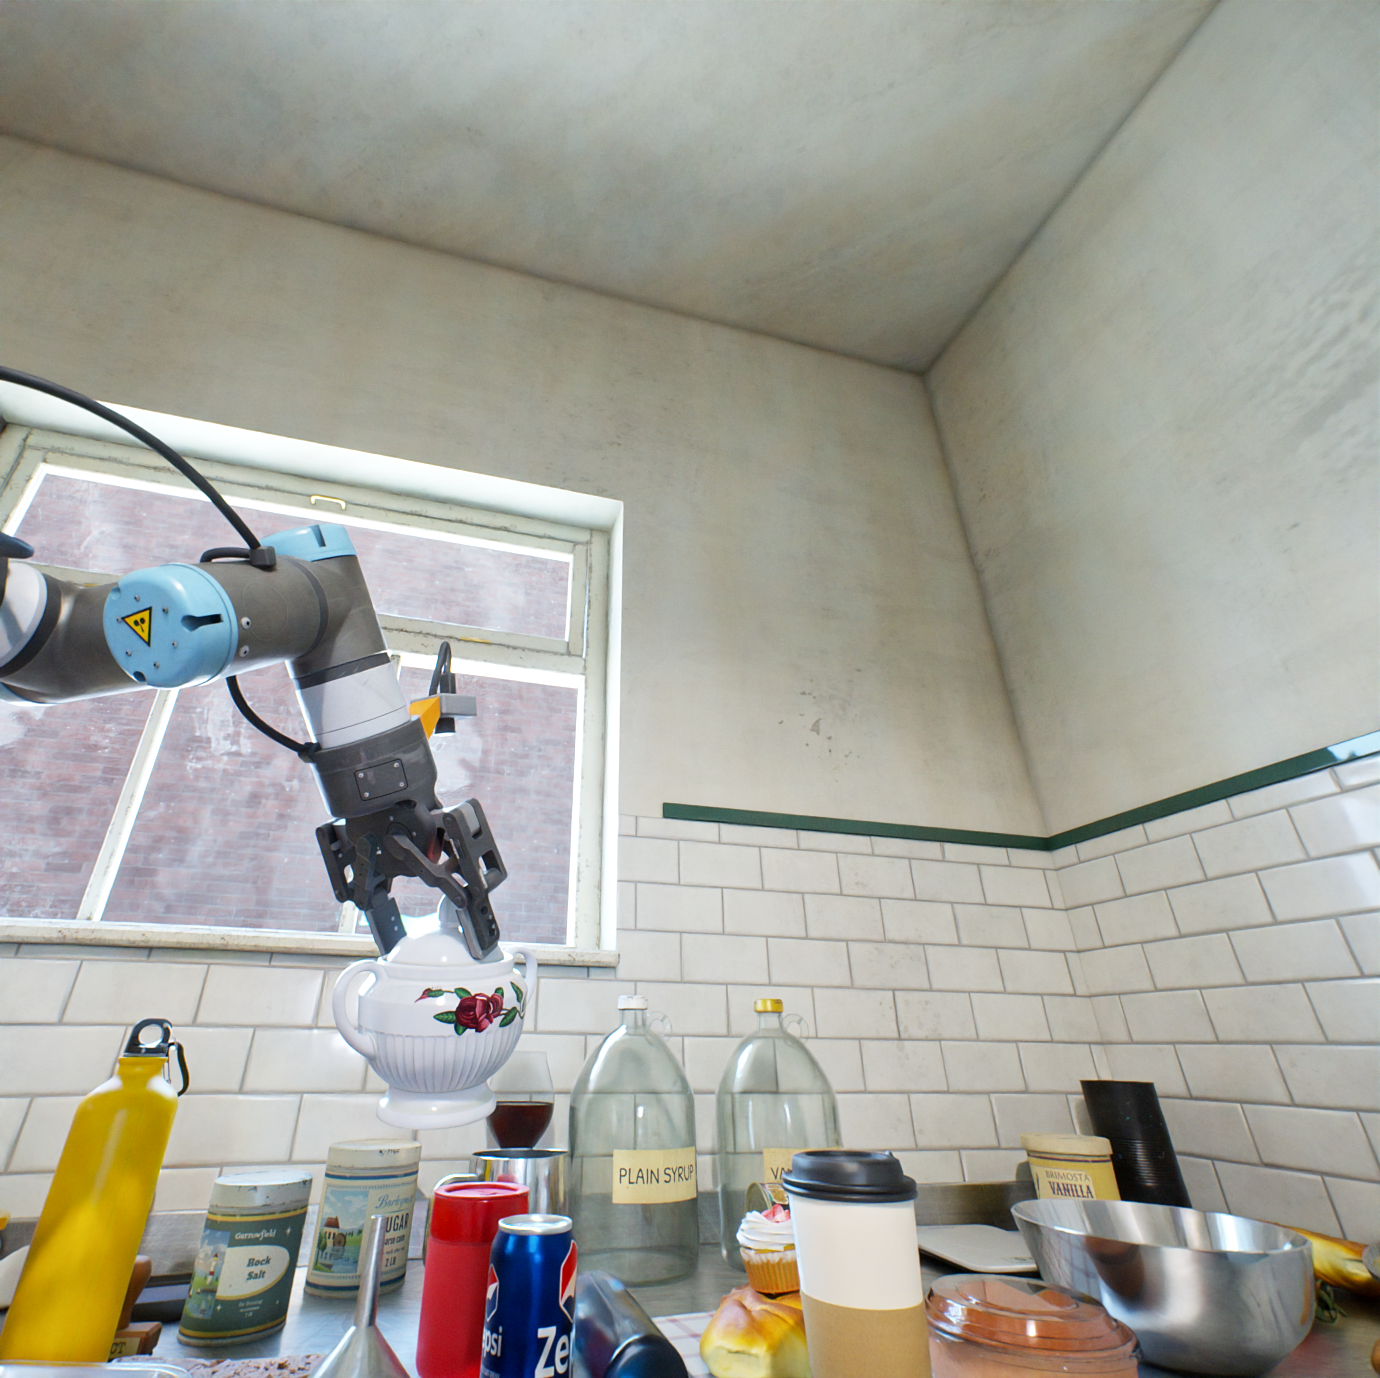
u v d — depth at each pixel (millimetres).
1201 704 1236
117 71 1521
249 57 1494
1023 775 1561
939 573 1784
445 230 1796
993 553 1774
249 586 390
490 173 1679
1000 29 1444
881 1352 410
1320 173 1188
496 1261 493
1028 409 1728
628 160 1652
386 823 488
